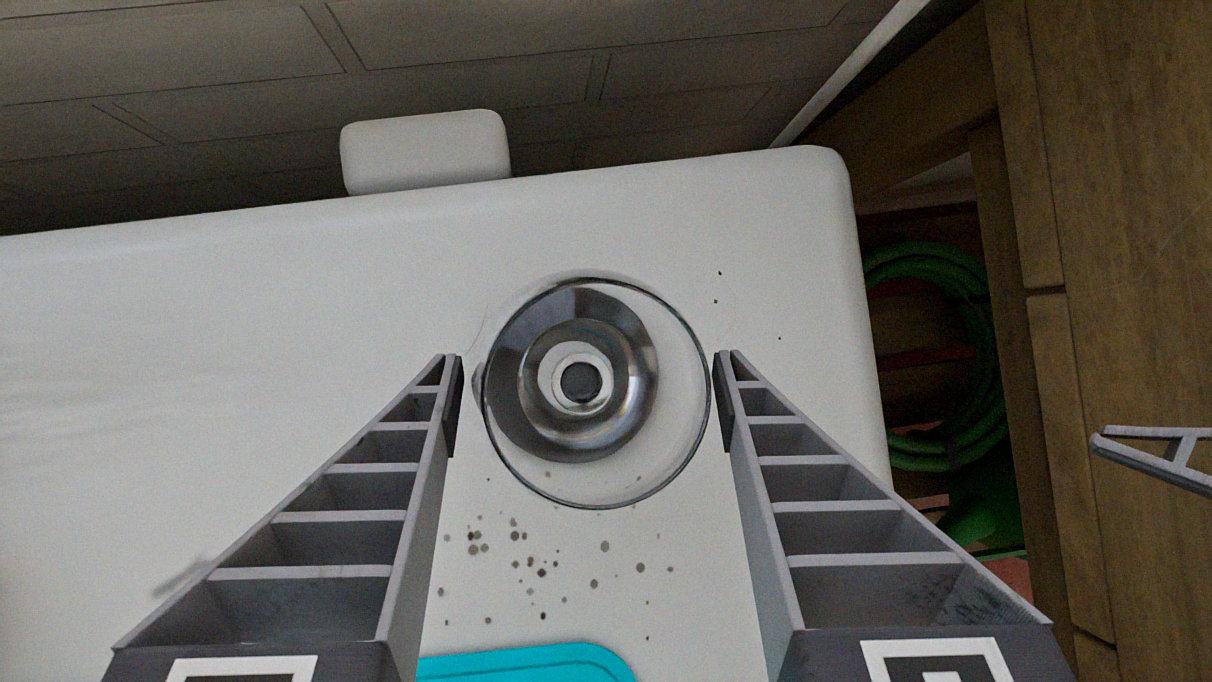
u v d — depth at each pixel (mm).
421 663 239
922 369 901
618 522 249
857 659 98
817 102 294
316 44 304
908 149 382
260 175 481
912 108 372
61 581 231
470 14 296
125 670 96
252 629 116
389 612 103
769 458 129
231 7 265
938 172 843
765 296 256
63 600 231
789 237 257
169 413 235
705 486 252
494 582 244
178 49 291
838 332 258
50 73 297
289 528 118
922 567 112
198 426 236
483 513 245
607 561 248
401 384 243
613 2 303
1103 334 241
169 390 235
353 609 113
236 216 242
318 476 125
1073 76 239
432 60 336
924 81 359
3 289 231
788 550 126
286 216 242
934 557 112
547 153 525
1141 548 238
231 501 237
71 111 337
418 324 244
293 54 310
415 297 244
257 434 238
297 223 242
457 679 240
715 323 254
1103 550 255
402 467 126
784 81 437
